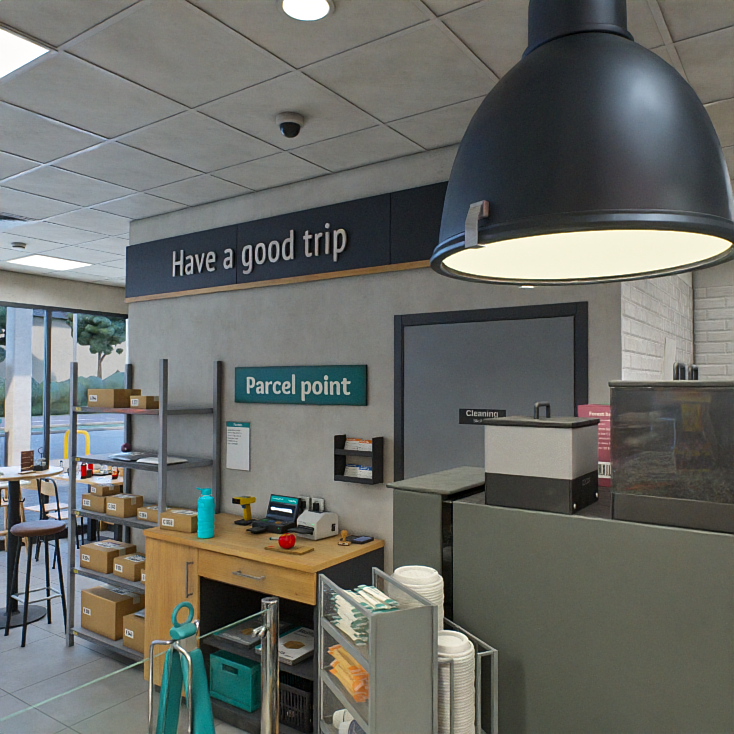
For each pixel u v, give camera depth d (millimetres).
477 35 2159
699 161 797
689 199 779
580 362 2746
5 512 6480
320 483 3560
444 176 3153
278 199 3793
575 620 1026
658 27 2101
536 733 1059
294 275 3682
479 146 885
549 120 813
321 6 1987
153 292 4429
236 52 2274
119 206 4243
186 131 2984
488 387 2993
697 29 2119
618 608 989
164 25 2104
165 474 3678
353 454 3308
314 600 2840
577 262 1029
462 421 3065
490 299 2997
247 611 3567
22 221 4599
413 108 2729
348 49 2251
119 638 3989
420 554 1193
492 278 1166
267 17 2056
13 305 6704
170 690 766
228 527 3590
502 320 2961
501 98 885
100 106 2718
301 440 3647
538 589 1062
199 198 4056
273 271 3778
